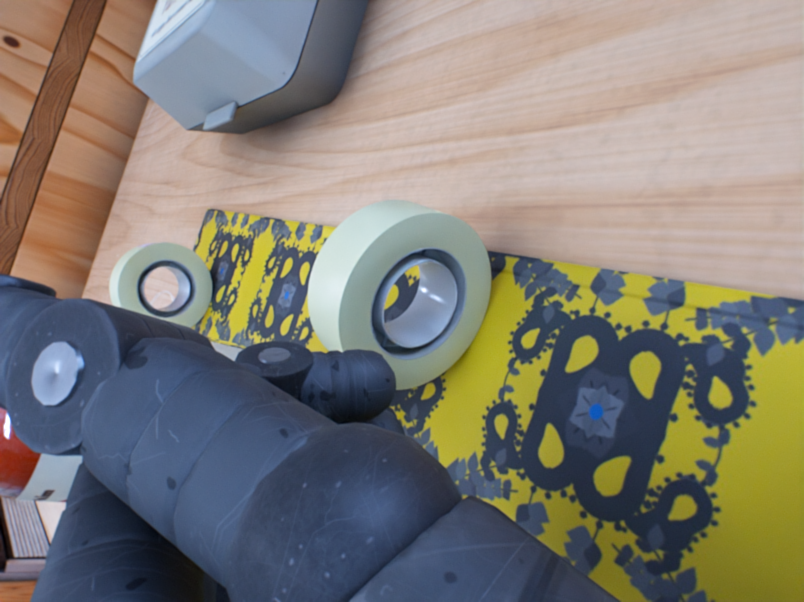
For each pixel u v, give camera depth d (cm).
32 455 14.2
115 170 65.2
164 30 30.7
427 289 18.2
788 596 10.6
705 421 12.6
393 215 15.3
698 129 14.7
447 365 17.9
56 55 59.9
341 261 15.0
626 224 15.5
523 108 19.7
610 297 15.1
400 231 15.0
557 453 15.0
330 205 27.5
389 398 10.7
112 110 64.2
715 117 14.5
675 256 14.3
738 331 12.6
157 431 5.1
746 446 11.8
